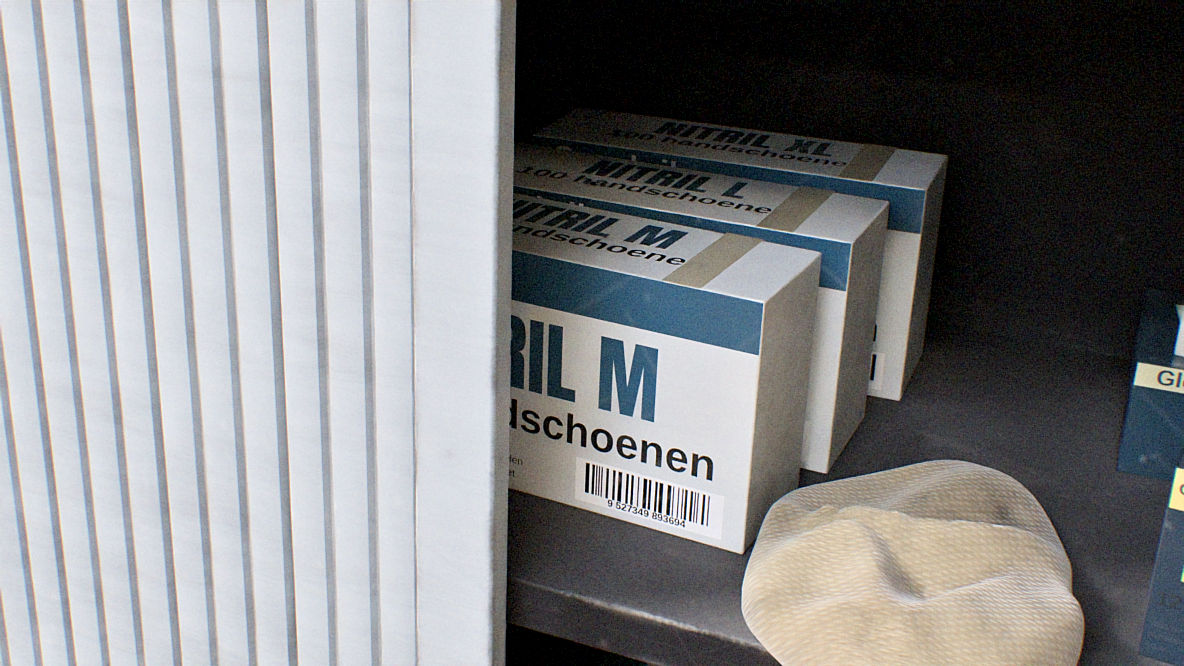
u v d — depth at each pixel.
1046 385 0.844
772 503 0.688
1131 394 0.734
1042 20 0.841
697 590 0.635
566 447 0.687
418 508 0.613
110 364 0.664
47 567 0.726
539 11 0.965
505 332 0.576
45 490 0.708
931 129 0.888
